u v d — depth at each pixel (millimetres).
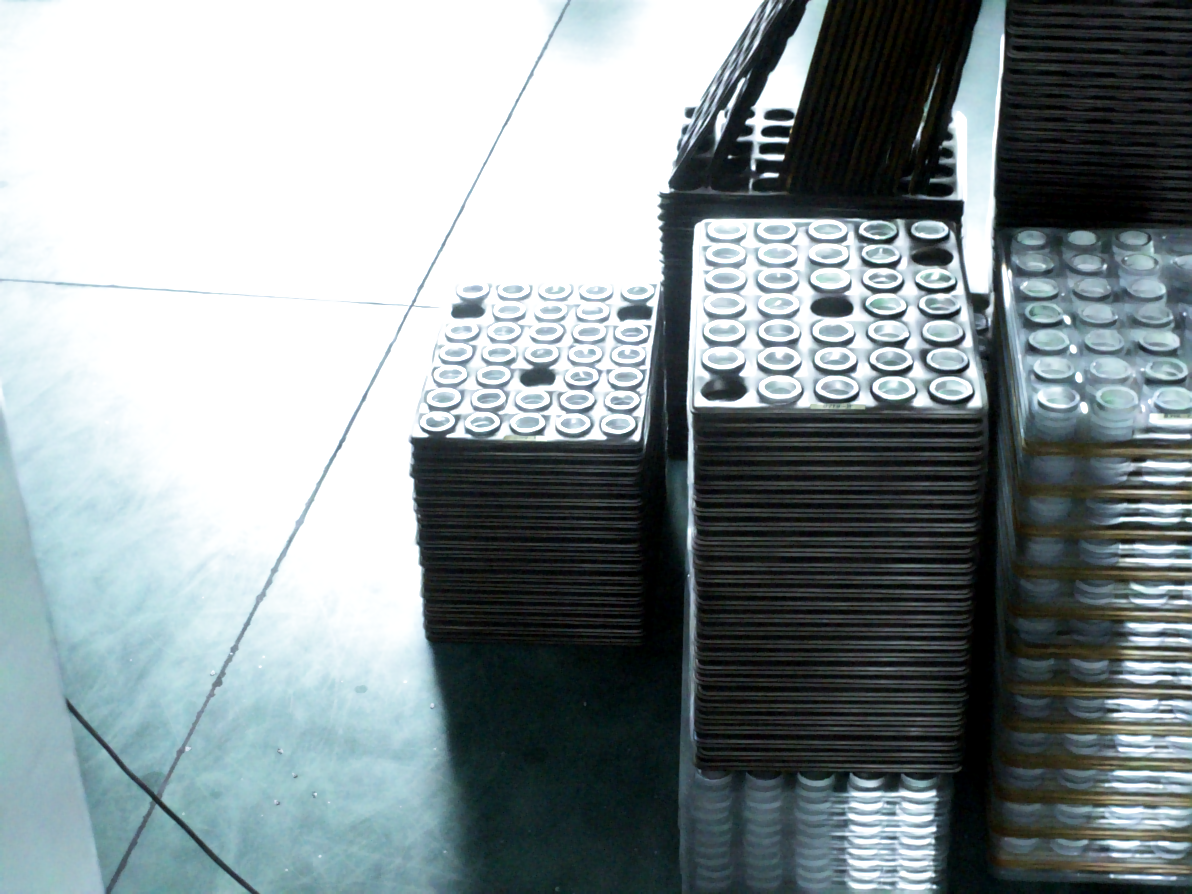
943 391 2224
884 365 2269
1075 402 2208
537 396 2824
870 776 2444
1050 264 2442
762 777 2449
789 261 2436
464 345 2922
